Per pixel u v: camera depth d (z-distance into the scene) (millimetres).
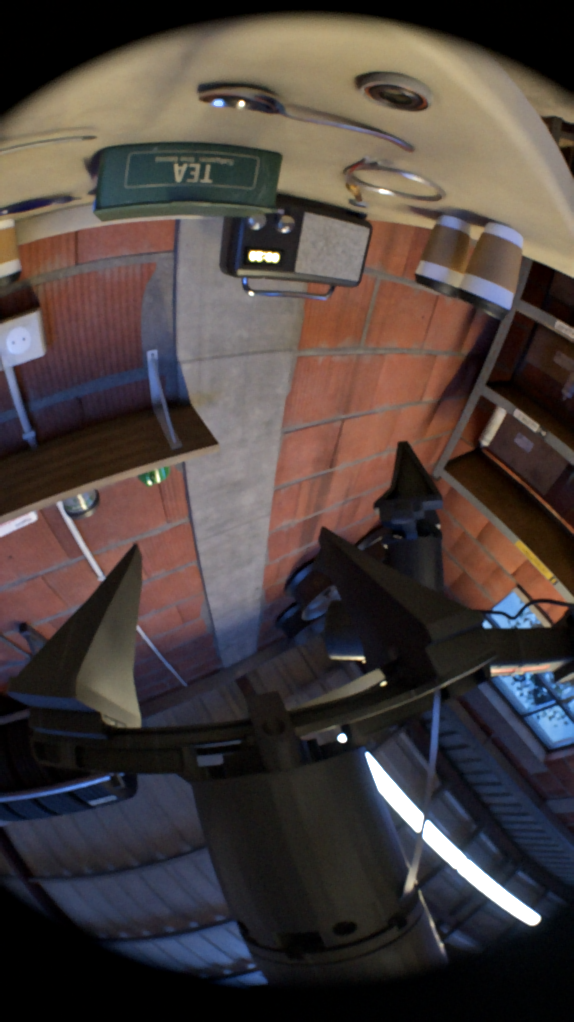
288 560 1571
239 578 1363
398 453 297
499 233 193
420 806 2274
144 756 69
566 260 182
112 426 577
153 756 70
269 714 73
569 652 264
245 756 73
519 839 1642
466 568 1916
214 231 424
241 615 1667
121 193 126
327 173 197
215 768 84
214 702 2810
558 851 1042
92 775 733
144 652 1382
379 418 1191
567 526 1246
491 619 1956
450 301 931
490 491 1348
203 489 884
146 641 1274
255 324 626
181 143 113
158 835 1641
